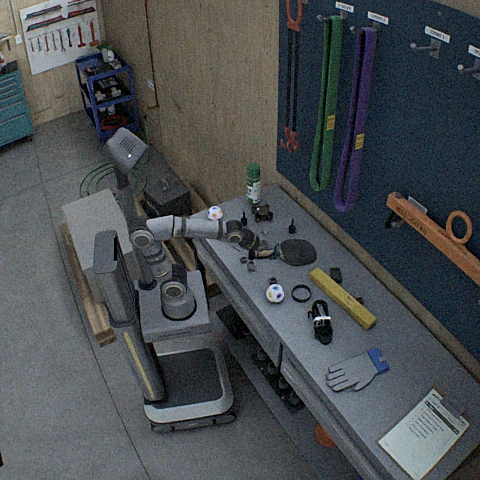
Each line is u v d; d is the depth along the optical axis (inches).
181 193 120.04
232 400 78.16
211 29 86.06
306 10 55.71
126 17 142.27
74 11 167.08
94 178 152.06
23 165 163.56
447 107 40.81
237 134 94.19
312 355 54.85
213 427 80.72
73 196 144.05
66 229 121.38
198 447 77.11
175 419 74.91
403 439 43.58
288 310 61.00
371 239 62.91
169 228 52.45
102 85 167.01
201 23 89.26
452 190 44.59
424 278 54.15
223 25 80.68
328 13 51.93
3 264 118.42
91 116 176.36
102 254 53.43
